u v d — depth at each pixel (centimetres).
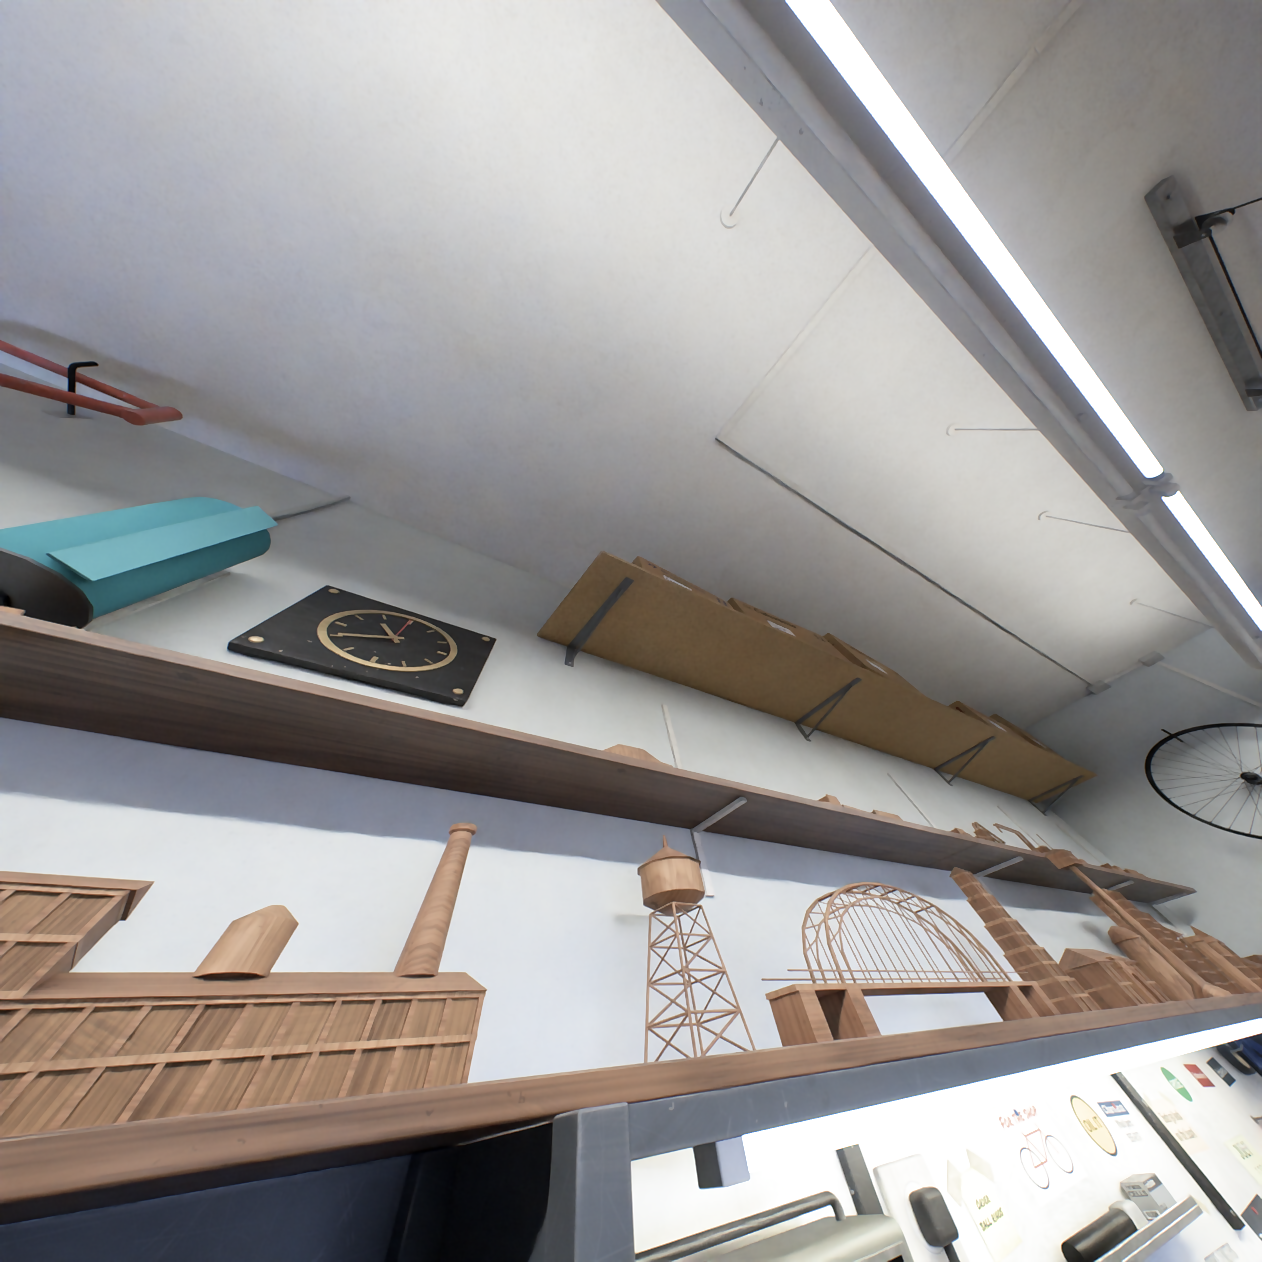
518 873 56.6
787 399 125.2
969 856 110.7
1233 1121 84.5
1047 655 219.7
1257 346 126.9
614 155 89.8
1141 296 119.6
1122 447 103.5
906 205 69.9
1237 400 143.4
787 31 57.0
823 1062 34.3
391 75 79.8
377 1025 29.8
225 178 85.2
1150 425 145.3
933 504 154.4
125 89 77.1
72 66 74.9
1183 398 140.5
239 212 88.3
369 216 91.0
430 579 111.9
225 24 74.2
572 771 62.7
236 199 87.1
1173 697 221.8
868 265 107.3
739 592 169.1
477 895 51.7
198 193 86.0
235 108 79.9
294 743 51.4
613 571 104.2
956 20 84.1
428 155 86.6
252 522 69.4
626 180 92.4
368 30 76.4
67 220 86.1
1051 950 108.0
